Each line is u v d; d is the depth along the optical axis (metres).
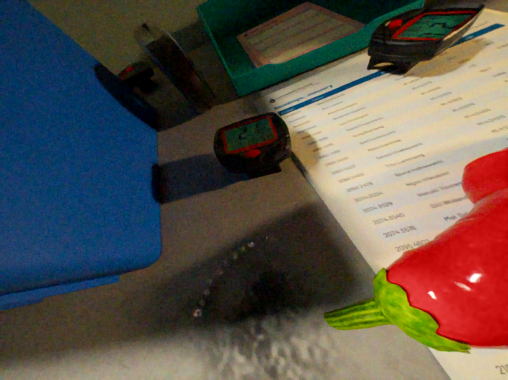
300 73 0.163
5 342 0.122
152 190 0.134
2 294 0.068
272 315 0.084
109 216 0.094
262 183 0.120
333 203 0.099
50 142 0.086
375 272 0.079
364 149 0.109
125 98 0.162
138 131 0.155
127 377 0.090
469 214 0.058
